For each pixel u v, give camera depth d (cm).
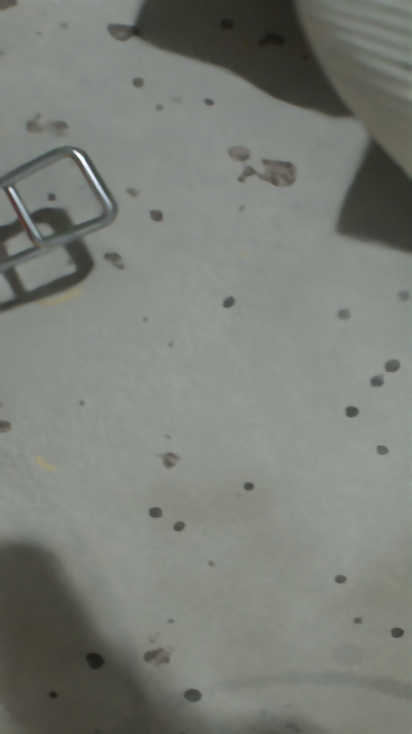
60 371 13.2
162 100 12.2
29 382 13.2
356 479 14.0
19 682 14.6
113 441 13.6
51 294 12.9
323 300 13.2
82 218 12.6
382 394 13.7
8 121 12.1
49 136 12.2
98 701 14.8
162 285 13.0
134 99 12.2
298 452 13.8
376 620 14.7
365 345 13.4
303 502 14.1
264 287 13.1
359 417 13.7
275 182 12.7
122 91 12.1
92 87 12.1
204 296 13.1
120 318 13.1
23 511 13.8
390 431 13.8
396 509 14.2
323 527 14.2
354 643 14.8
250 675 14.8
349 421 13.7
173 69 12.1
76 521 13.9
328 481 14.0
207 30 12.0
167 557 14.2
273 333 13.3
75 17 11.7
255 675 14.8
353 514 14.2
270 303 13.2
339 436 13.8
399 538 14.3
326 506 14.1
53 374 13.2
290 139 12.5
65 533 13.9
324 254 13.0
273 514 14.1
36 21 11.7
